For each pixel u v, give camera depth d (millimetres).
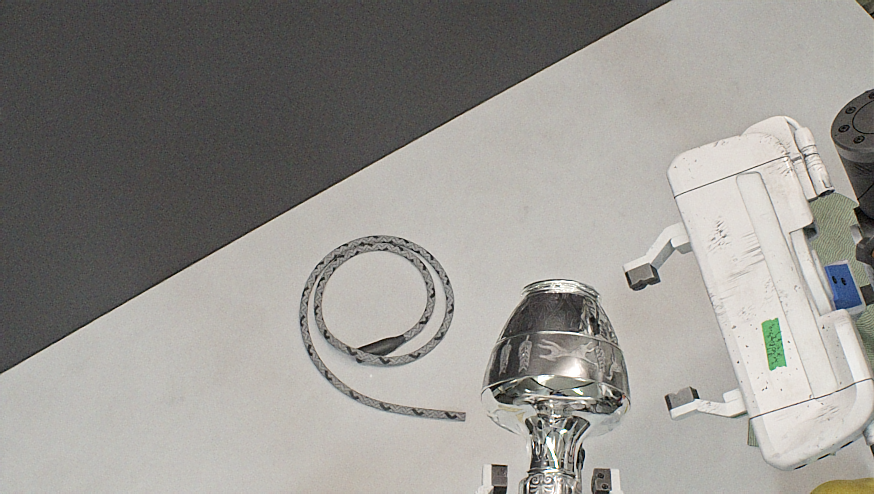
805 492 1063
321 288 1137
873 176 607
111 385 1094
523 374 694
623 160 1220
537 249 1170
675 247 712
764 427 655
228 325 1125
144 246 1074
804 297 664
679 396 691
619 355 718
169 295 1138
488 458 1073
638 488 1063
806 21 1311
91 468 1057
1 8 733
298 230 1173
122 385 1095
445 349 1120
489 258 1165
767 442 653
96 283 1074
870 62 1289
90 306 1100
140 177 983
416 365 1112
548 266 1162
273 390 1097
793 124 702
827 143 1237
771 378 660
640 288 731
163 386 1096
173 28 855
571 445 705
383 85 1100
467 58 1153
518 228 1180
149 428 1077
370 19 1000
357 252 1157
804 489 1065
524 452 1076
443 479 1063
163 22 843
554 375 687
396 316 1134
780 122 704
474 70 1181
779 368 659
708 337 1132
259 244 1165
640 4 1281
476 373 1110
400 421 1087
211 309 1132
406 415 1090
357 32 1004
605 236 1179
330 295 1142
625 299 1148
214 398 1092
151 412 1084
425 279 1146
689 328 1136
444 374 1109
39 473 1053
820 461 1077
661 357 1122
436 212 1186
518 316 729
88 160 920
